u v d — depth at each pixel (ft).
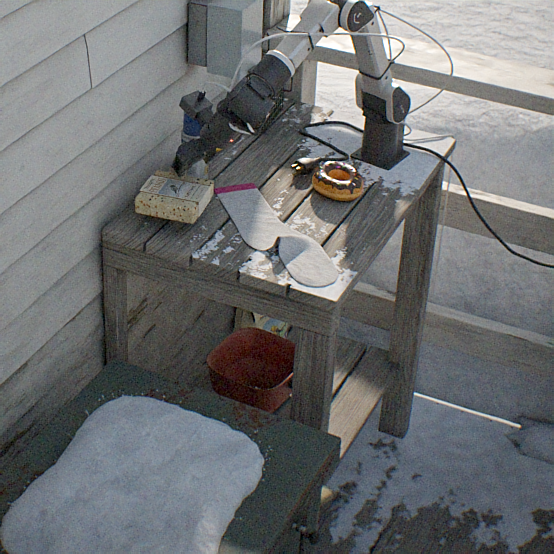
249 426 6.441
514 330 8.661
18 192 6.246
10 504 5.904
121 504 5.781
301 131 8.099
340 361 8.848
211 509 5.790
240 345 8.015
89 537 5.558
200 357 9.077
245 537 5.705
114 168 7.132
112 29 6.762
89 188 6.922
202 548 5.590
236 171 7.655
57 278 6.809
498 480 8.637
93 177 6.942
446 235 9.445
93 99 6.754
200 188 7.043
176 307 8.462
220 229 7.044
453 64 8.012
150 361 8.226
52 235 6.714
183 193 6.992
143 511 5.739
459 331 8.827
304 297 6.482
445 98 10.173
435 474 8.721
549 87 7.696
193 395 6.678
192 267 6.806
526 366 8.645
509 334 8.622
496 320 9.163
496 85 7.725
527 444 8.858
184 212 6.867
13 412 6.721
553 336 8.951
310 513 6.453
